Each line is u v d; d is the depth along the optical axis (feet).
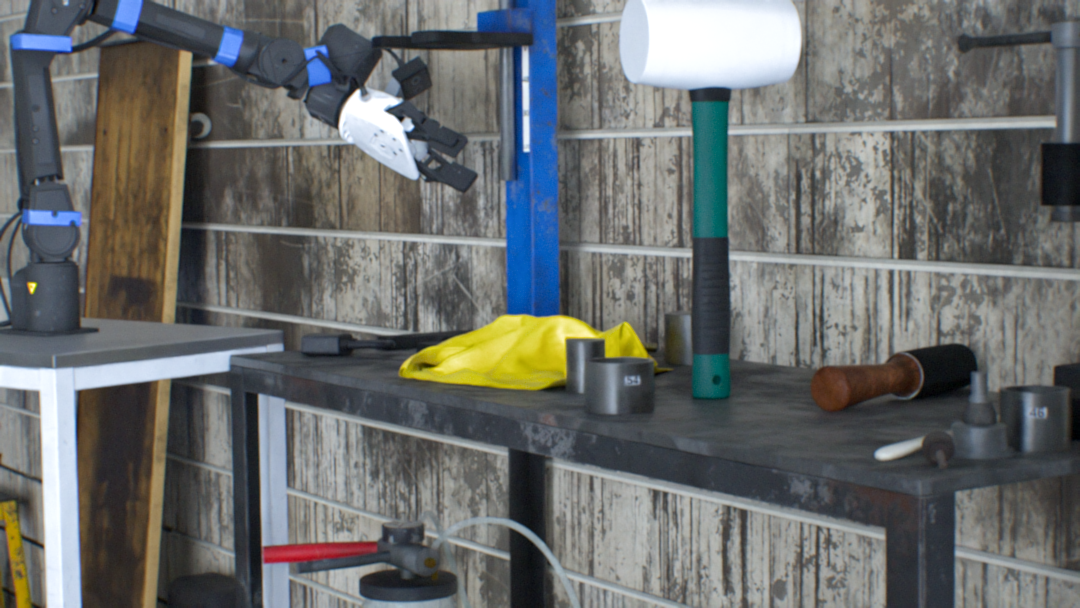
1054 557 6.134
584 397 6.157
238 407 7.598
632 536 7.995
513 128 7.839
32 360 7.110
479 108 8.787
